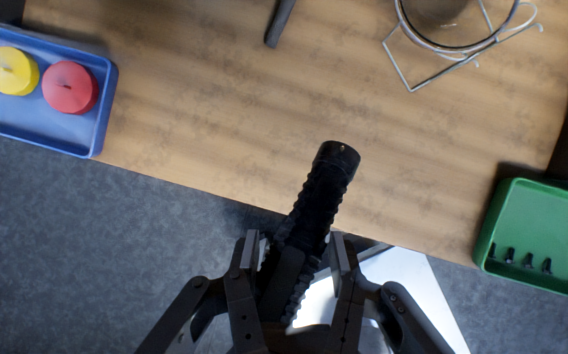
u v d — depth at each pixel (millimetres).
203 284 148
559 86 436
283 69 443
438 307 640
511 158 448
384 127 448
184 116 454
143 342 120
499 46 433
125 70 449
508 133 444
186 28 441
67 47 414
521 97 439
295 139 453
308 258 179
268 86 446
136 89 452
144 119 456
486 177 452
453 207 457
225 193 464
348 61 440
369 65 440
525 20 428
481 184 453
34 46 443
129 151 461
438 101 442
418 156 451
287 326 129
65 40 447
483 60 435
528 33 430
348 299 139
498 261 460
